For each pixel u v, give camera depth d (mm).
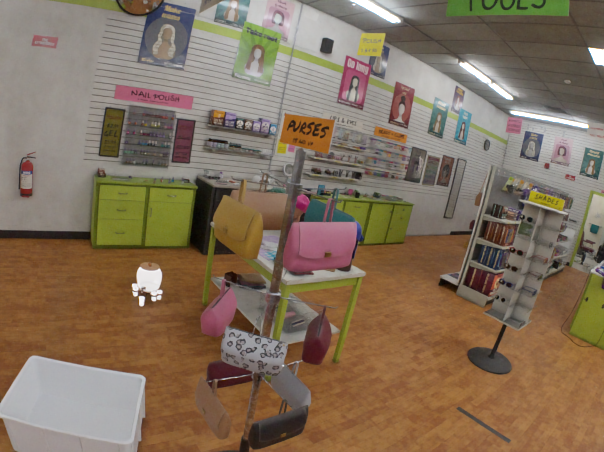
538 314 4493
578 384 2734
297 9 4844
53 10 3097
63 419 1560
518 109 8288
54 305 2594
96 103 3748
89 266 3449
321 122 1071
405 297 4420
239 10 4377
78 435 1252
